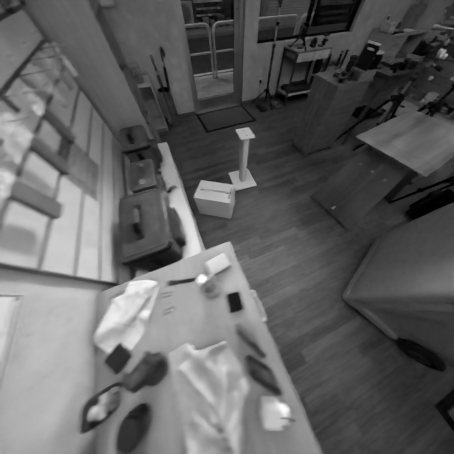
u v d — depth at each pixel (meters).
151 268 0.761
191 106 2.637
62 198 0.535
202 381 0.434
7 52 0.532
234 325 0.508
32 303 0.372
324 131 1.887
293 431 0.393
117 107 1.142
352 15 2.575
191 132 2.480
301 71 2.884
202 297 0.551
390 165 1.100
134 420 0.364
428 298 0.699
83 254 0.536
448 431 0.896
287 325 1.161
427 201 1.452
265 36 6.037
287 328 1.152
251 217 1.652
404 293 0.791
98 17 1.216
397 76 1.644
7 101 0.466
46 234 0.447
